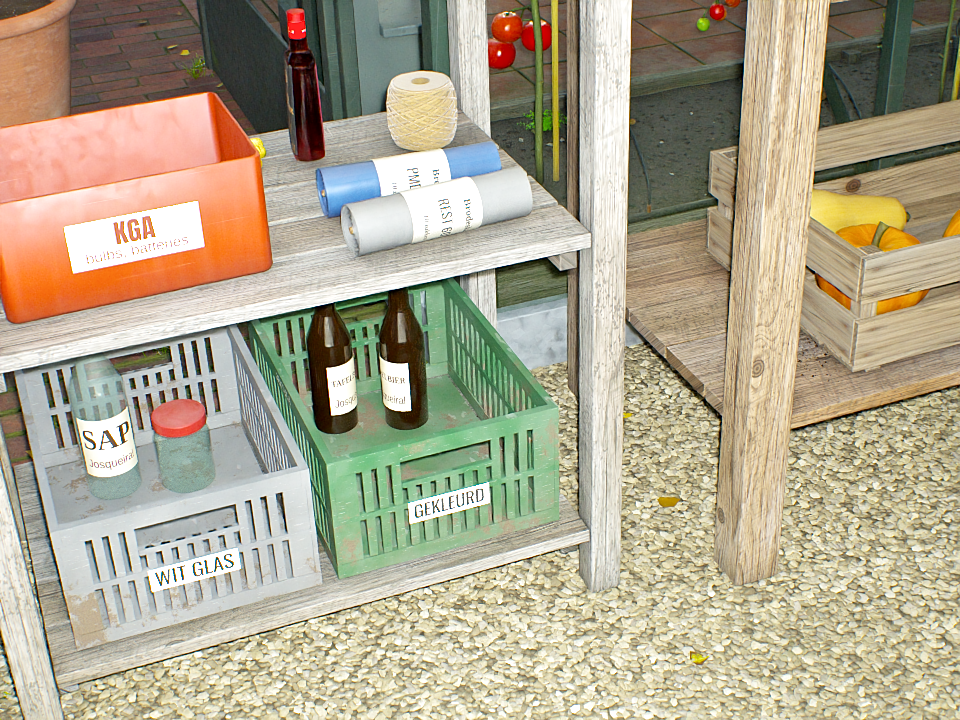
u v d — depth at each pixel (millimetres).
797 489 1985
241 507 1589
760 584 1812
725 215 2000
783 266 1589
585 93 1491
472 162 1615
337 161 1740
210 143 1617
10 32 2466
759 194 1543
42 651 1544
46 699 1576
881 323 1749
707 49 3491
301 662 1723
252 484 1578
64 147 1556
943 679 1658
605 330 1617
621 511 1950
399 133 1743
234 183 1438
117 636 1609
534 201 1625
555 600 1801
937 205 2144
